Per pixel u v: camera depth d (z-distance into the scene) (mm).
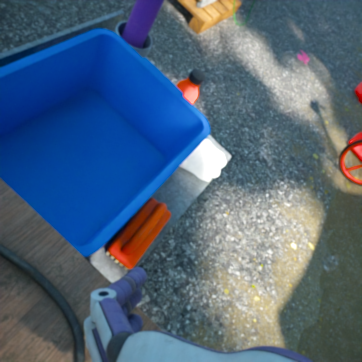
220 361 159
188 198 844
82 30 808
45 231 330
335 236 1770
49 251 323
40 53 619
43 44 730
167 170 631
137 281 263
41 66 627
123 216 546
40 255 318
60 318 302
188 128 768
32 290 302
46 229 331
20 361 274
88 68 772
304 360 152
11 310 287
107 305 215
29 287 302
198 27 2010
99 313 211
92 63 770
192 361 161
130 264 653
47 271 314
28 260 311
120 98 813
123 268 686
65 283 317
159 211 675
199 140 708
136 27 784
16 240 314
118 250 653
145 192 587
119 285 244
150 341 174
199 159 868
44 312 298
